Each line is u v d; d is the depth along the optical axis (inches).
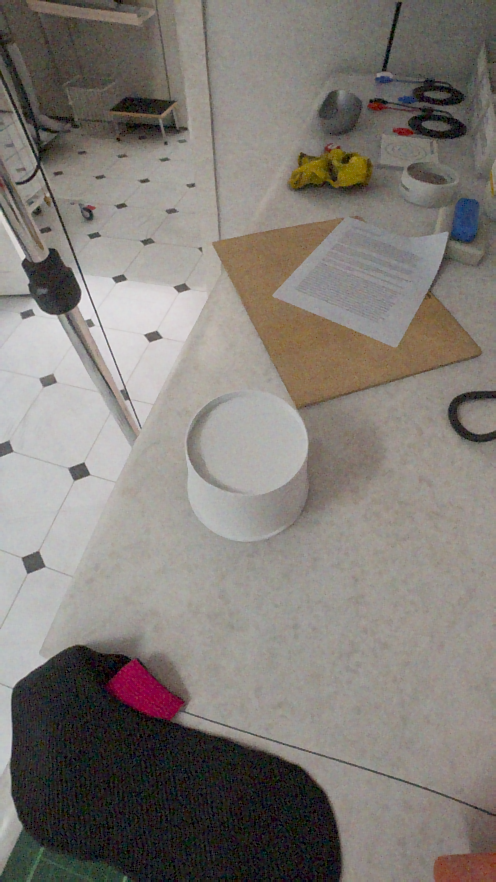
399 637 10.33
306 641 10.33
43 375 61.64
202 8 34.18
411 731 9.16
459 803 8.45
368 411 14.22
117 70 104.36
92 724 8.69
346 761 8.86
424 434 13.72
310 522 12.10
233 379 14.98
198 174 47.09
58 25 100.21
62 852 7.93
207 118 41.31
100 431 56.11
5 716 37.77
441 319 16.55
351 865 7.95
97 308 69.71
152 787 8.41
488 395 14.32
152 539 11.81
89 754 8.47
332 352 15.47
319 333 16.01
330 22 32.93
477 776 8.69
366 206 21.75
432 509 12.27
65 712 8.82
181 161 101.15
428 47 32.62
